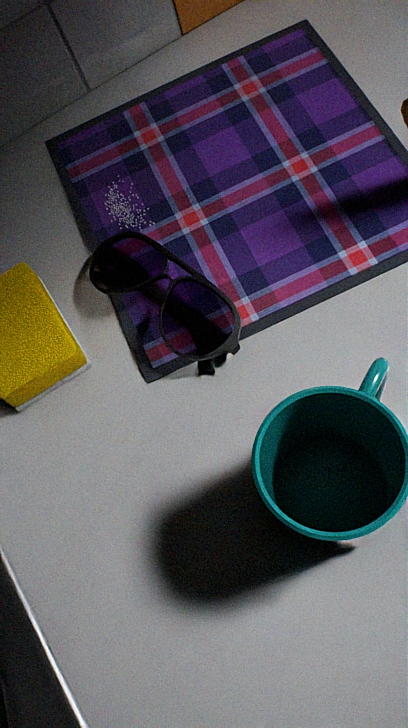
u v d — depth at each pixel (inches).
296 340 18.18
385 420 13.45
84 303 19.92
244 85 21.64
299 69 21.45
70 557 17.22
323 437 16.92
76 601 16.78
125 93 22.63
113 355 19.10
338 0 22.38
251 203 19.95
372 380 14.04
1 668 16.45
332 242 18.95
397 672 14.82
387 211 18.97
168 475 17.50
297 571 16.03
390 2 21.92
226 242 19.63
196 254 19.68
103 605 16.62
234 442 17.48
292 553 16.20
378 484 16.25
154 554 16.83
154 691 15.66
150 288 19.30
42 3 19.29
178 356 18.59
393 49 21.16
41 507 17.86
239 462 17.26
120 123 22.06
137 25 21.68
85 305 19.89
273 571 16.14
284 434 15.21
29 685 16.16
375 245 18.66
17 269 19.29
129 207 20.76
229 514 16.83
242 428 17.57
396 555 15.73
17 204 21.78
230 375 18.18
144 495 17.43
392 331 17.75
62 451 18.33
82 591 16.84
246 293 18.90
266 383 17.90
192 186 20.59
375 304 18.12
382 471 16.34
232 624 15.88
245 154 20.64
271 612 15.81
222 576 16.32
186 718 15.31
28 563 17.37
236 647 15.68
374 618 15.33
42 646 16.41
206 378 18.29
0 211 21.81
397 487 13.83
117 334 19.33
